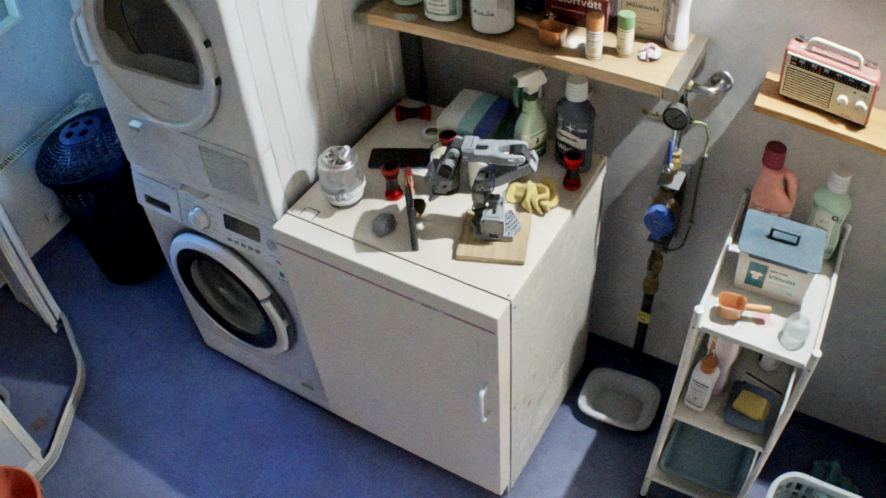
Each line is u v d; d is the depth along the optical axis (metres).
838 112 1.428
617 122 1.908
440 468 2.274
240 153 1.706
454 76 2.099
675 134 1.748
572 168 1.743
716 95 1.697
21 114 2.707
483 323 1.568
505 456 1.979
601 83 1.855
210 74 1.533
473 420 1.875
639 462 2.231
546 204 1.712
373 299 1.738
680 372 1.685
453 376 1.780
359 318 1.833
